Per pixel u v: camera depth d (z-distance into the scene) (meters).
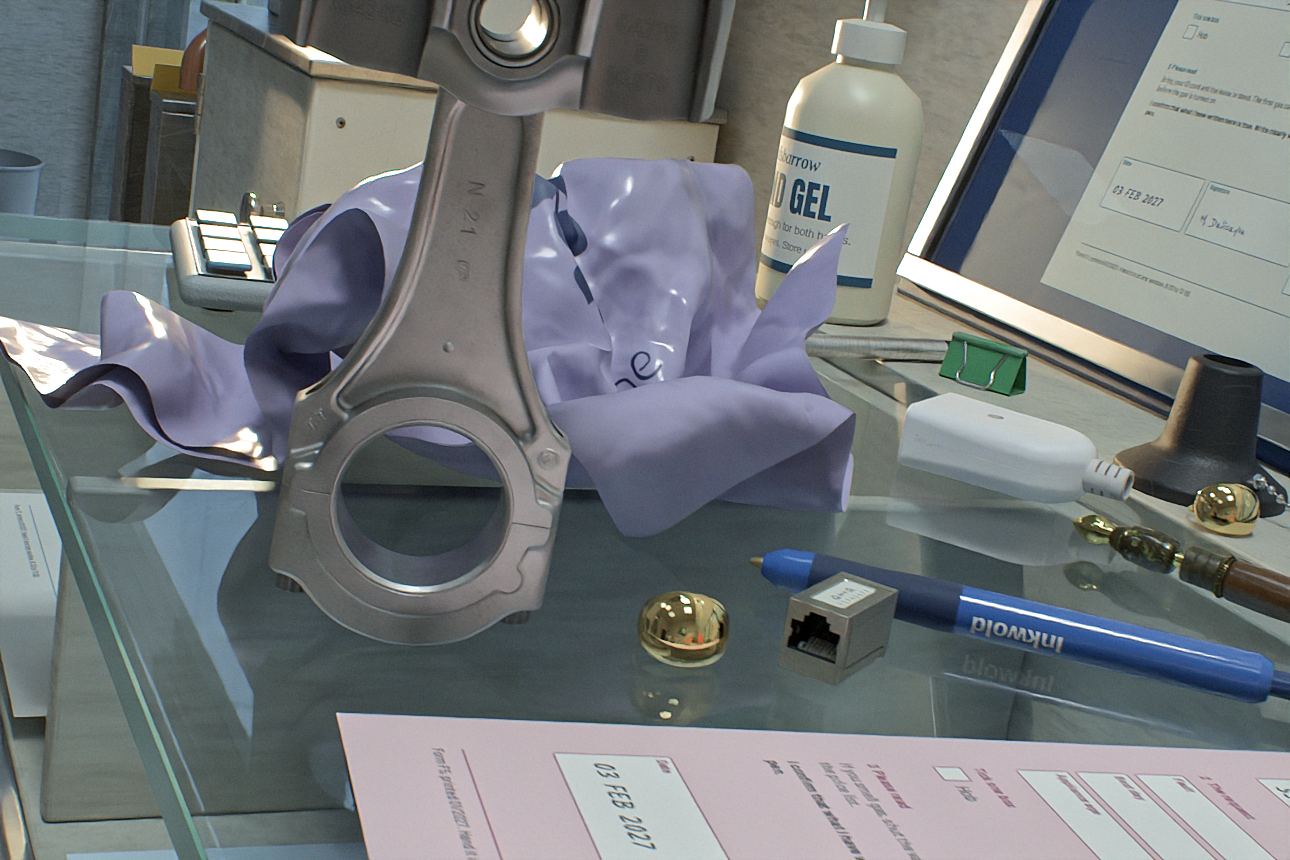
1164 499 0.641
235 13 1.462
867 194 0.832
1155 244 0.810
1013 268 0.886
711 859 0.340
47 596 0.676
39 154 4.437
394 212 0.543
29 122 4.408
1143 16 0.869
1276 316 0.739
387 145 1.268
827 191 0.833
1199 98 0.818
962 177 0.931
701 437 0.489
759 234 1.341
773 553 0.486
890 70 0.842
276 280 0.639
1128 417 0.760
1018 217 0.896
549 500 0.409
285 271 0.581
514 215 0.396
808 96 0.836
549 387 0.530
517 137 0.395
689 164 0.631
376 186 0.548
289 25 0.369
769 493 0.536
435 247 0.399
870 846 0.355
